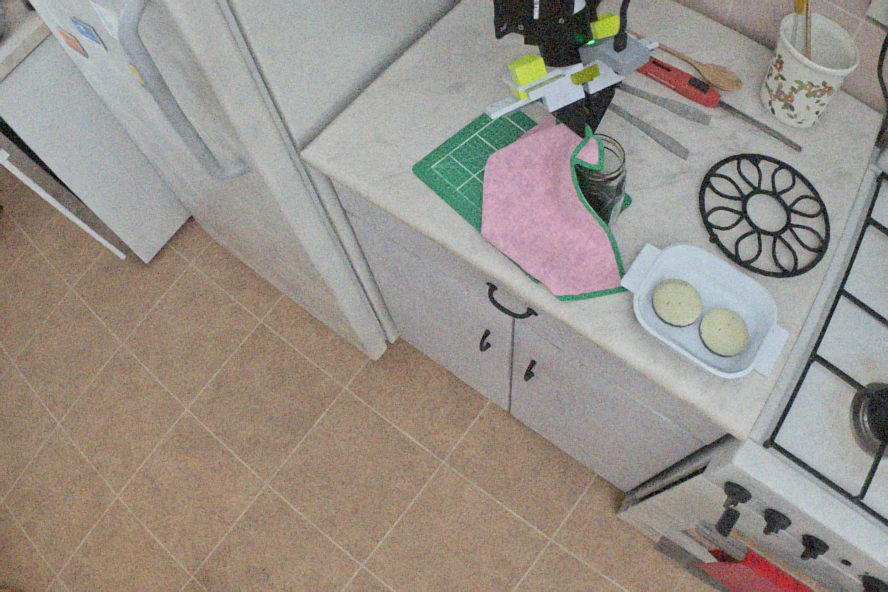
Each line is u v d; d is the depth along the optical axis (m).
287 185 0.894
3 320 1.846
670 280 0.702
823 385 0.691
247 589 1.444
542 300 0.725
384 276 1.202
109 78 1.003
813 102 0.732
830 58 0.738
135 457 1.611
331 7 0.747
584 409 1.052
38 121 1.245
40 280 1.894
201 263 1.847
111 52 0.846
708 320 0.677
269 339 1.721
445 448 1.554
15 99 1.157
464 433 1.565
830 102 0.742
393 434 1.581
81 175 1.447
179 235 1.899
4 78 1.105
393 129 0.845
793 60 0.697
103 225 1.608
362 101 0.872
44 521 1.548
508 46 0.893
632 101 0.830
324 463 1.565
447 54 0.896
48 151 1.316
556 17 0.466
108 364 1.737
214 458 1.593
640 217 0.754
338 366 1.670
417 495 1.511
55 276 1.893
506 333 0.996
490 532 1.458
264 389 1.662
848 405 0.676
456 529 1.469
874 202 0.764
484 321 1.020
